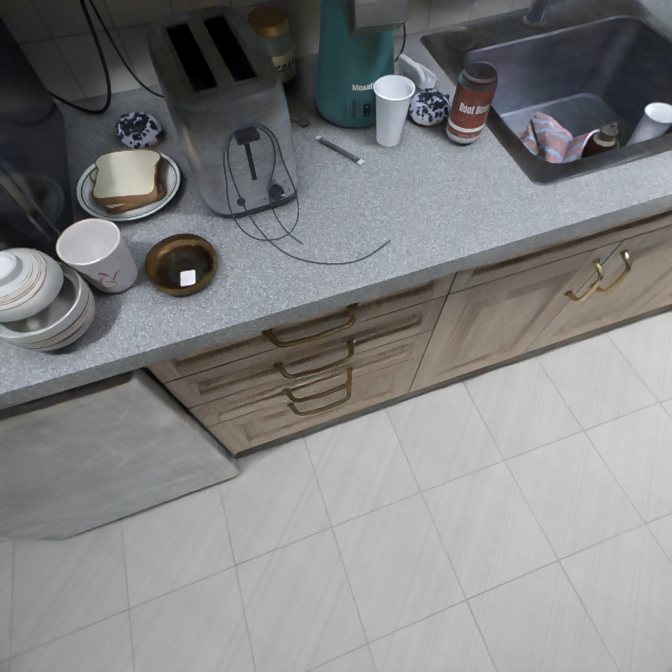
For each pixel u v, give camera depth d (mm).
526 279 933
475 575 1259
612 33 1031
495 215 719
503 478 1389
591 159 779
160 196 713
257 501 1357
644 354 1600
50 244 597
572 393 1527
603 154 784
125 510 1241
